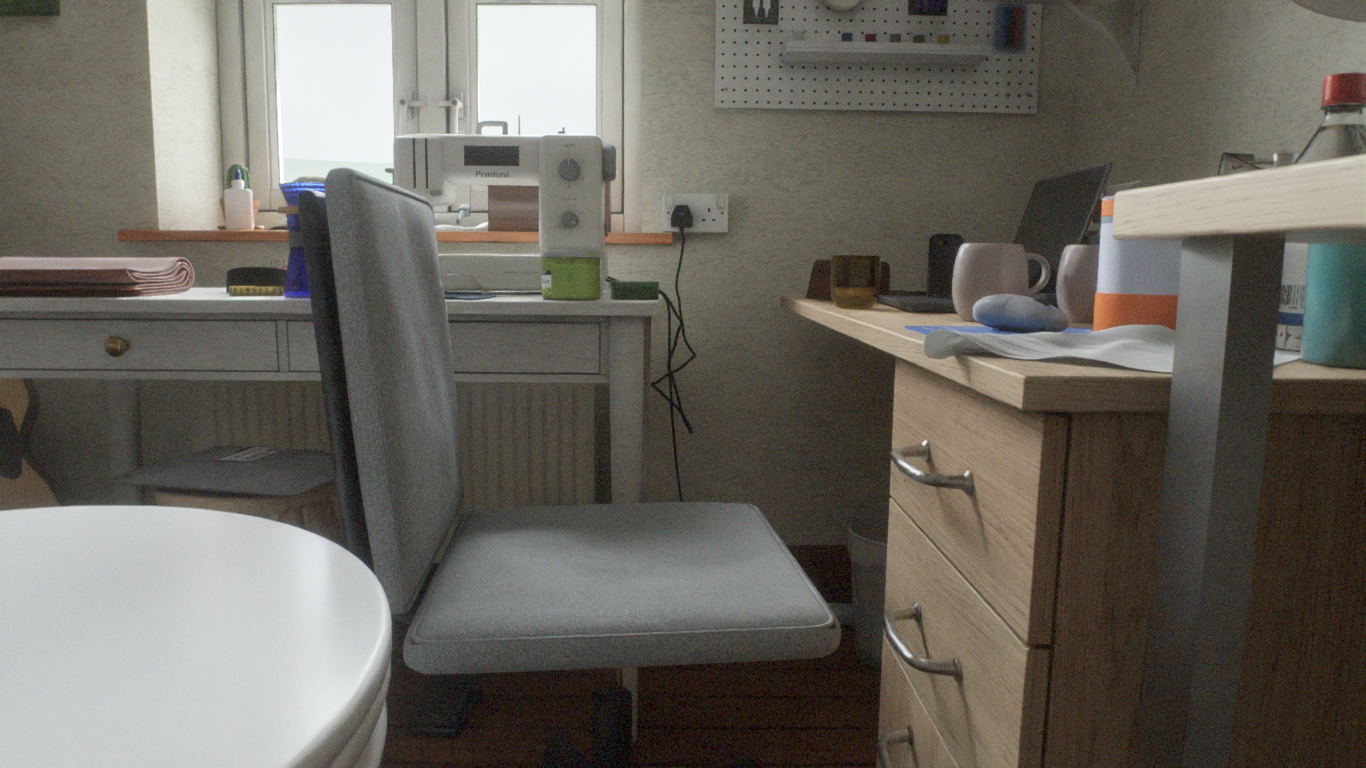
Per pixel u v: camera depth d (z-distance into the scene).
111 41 1.888
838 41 1.795
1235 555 0.497
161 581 0.482
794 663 1.773
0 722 0.331
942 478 0.742
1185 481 0.517
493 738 1.477
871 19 1.884
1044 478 0.599
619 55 2.211
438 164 1.561
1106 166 1.262
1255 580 0.609
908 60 1.862
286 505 1.344
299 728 0.333
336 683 0.370
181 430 2.008
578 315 1.337
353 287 0.782
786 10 1.879
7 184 1.926
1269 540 0.606
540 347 1.380
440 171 1.564
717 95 1.901
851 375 2.011
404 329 0.877
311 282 0.792
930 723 0.844
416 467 0.893
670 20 1.900
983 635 0.703
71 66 1.893
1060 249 1.336
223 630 0.420
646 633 0.847
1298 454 0.597
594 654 0.835
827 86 1.902
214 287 1.964
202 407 1.901
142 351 1.372
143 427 2.005
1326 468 0.599
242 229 1.985
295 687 0.366
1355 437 0.596
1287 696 0.622
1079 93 1.902
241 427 1.909
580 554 1.039
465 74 2.212
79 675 0.371
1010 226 1.970
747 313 1.989
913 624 0.909
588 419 1.917
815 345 2.001
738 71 1.895
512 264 1.557
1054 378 0.578
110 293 1.423
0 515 0.599
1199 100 1.456
